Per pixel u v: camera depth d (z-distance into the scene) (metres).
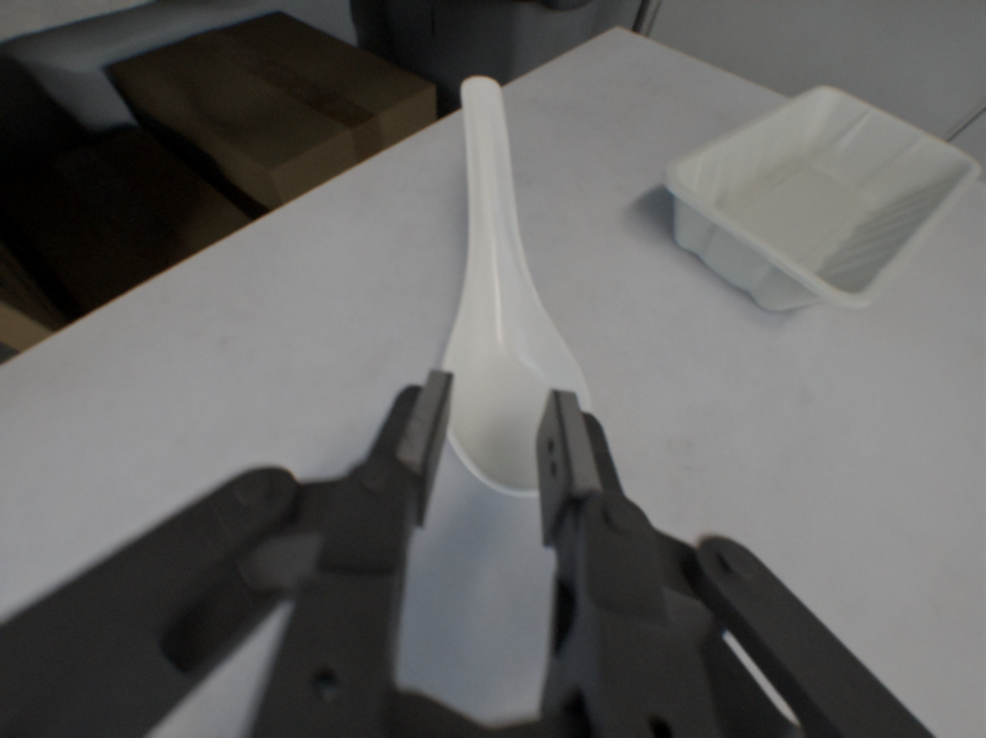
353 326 0.188
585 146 0.283
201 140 0.469
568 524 0.071
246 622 0.059
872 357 0.207
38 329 0.291
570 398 0.096
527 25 0.564
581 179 0.263
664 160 0.284
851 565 0.152
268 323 0.185
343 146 0.469
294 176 0.439
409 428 0.077
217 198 0.463
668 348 0.198
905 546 0.158
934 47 0.559
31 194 0.441
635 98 0.327
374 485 0.060
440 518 0.148
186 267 0.197
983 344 0.220
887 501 0.167
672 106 0.326
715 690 0.060
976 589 0.152
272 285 0.196
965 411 0.195
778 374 0.196
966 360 0.213
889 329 0.219
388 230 0.222
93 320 0.177
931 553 0.158
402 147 0.263
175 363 0.170
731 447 0.174
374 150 0.509
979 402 0.199
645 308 0.210
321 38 0.573
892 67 0.598
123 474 0.146
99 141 0.596
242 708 0.116
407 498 0.061
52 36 0.497
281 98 0.483
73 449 0.148
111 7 0.167
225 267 0.199
